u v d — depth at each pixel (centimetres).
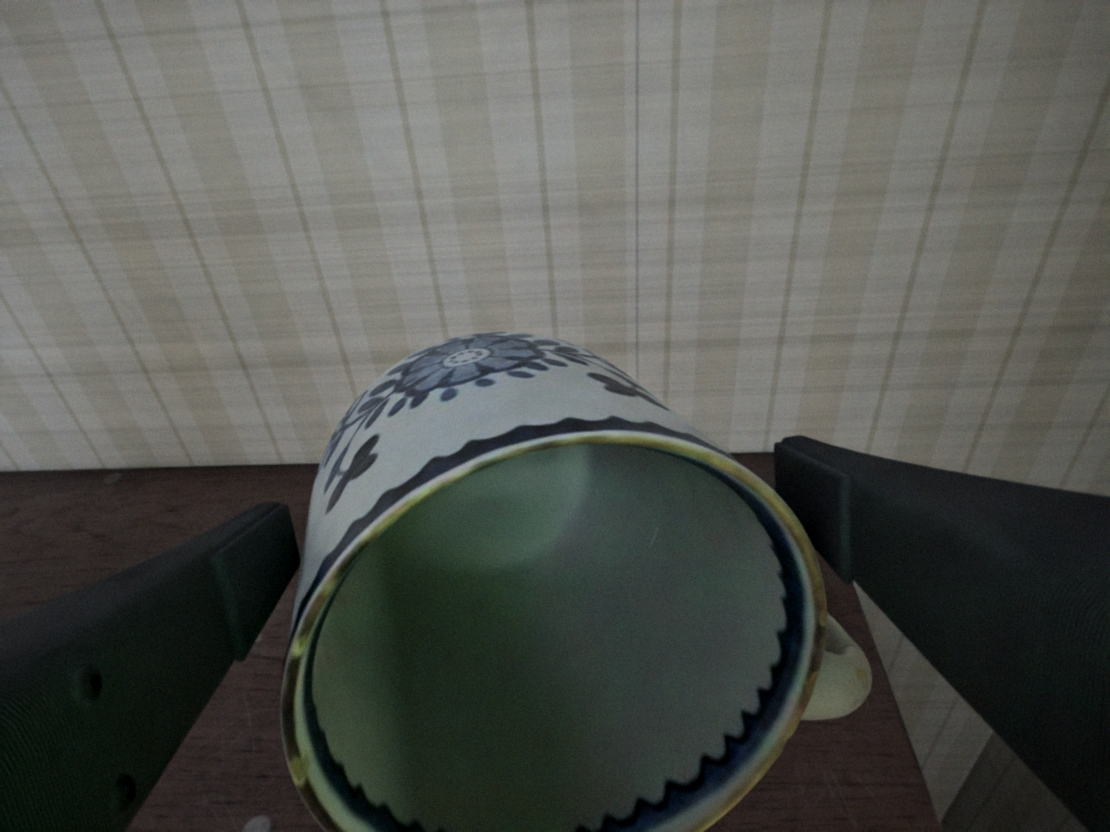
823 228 37.9
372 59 34.0
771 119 34.7
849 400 44.6
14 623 6.1
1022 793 62.2
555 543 14.8
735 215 37.7
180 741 6.8
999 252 38.3
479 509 14.3
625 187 37.1
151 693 6.3
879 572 7.3
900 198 36.8
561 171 36.8
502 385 8.6
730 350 42.8
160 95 35.4
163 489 48.6
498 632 13.6
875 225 37.7
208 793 31.8
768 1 31.7
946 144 35.0
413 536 14.1
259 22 33.2
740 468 7.6
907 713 65.6
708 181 36.7
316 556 7.8
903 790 29.7
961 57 32.7
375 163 37.0
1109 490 48.1
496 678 12.6
